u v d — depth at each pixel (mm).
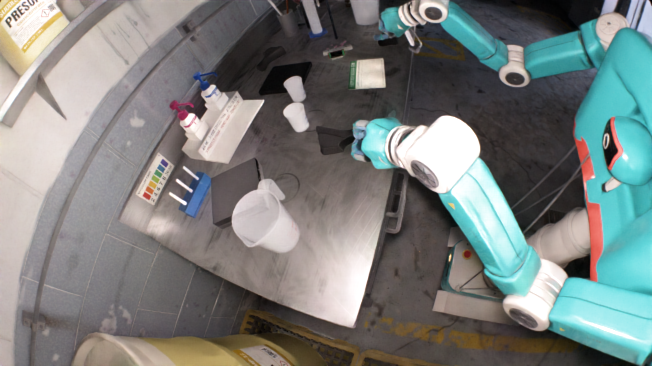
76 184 358
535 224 1081
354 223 451
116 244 510
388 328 1079
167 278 696
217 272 471
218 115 654
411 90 1485
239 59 821
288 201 510
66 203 337
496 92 1588
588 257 856
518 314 257
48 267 284
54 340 273
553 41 320
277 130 623
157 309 653
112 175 485
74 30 176
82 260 404
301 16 1006
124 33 404
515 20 2070
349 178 500
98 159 437
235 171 541
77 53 304
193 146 617
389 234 1316
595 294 157
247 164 541
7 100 103
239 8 758
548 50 336
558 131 1278
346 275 409
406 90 582
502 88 1592
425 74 1853
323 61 735
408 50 669
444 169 222
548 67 363
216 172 610
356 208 464
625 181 160
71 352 316
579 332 154
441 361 921
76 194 387
